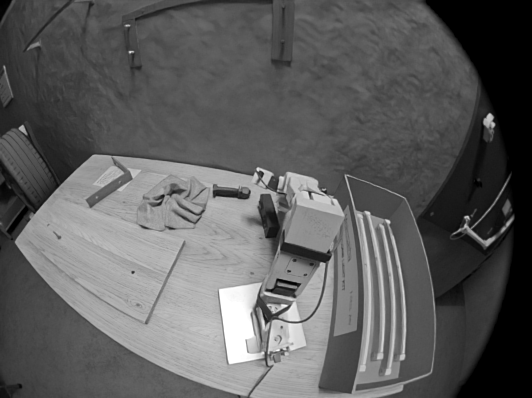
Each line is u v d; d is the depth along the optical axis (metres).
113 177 0.659
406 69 0.161
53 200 0.605
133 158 0.739
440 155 0.233
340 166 0.469
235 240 0.456
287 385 0.235
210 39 0.327
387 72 0.206
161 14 0.280
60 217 0.512
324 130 0.414
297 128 0.445
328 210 0.155
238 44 0.322
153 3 0.248
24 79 0.490
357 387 0.153
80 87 0.523
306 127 0.432
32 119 0.759
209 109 0.495
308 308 0.333
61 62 0.422
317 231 0.169
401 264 0.337
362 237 0.401
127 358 0.851
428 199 0.349
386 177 0.409
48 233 0.468
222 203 0.539
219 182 0.600
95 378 0.724
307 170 0.530
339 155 0.446
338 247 0.391
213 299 0.365
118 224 0.481
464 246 0.289
